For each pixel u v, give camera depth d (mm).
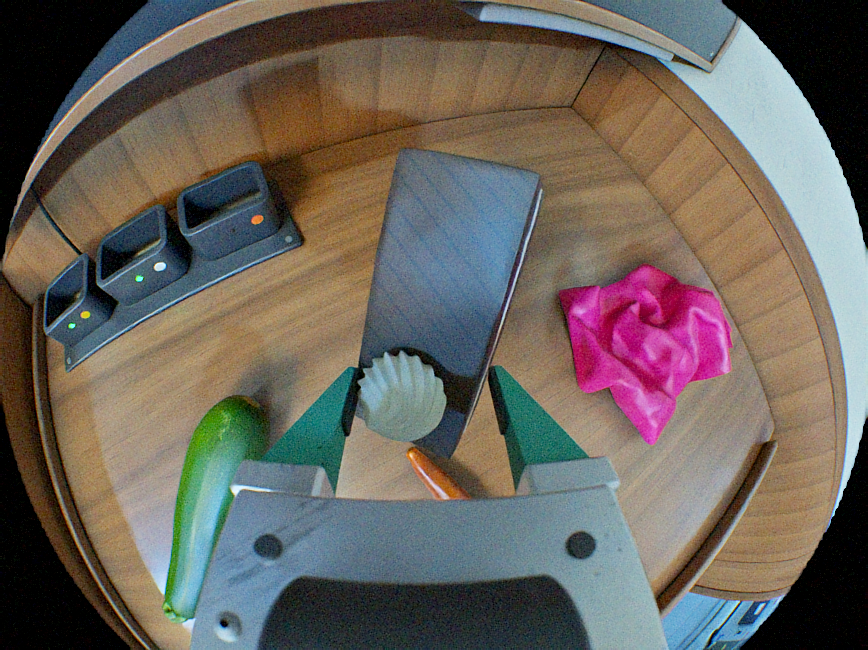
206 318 233
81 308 168
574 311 265
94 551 135
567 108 422
